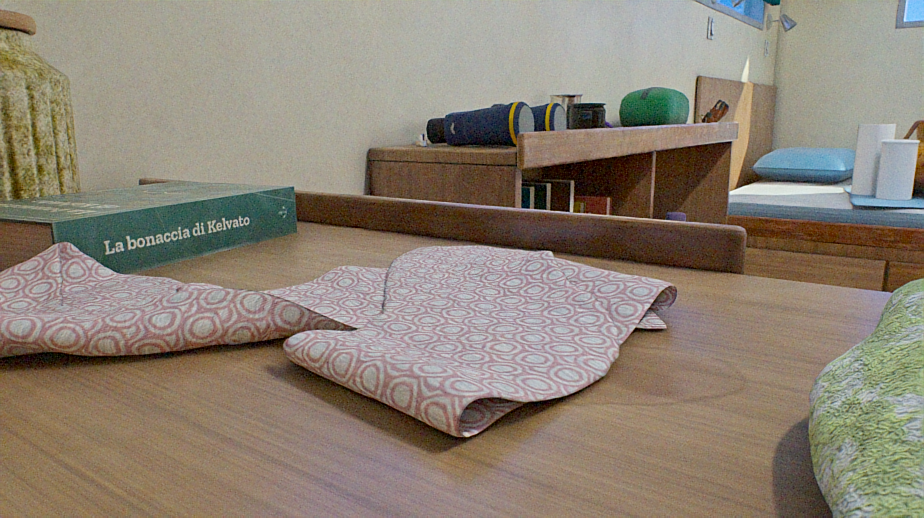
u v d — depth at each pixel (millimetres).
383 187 1032
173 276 373
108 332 239
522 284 314
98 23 692
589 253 418
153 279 356
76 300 316
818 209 2221
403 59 1083
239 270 386
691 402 202
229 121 832
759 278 353
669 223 386
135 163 741
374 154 1031
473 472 164
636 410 197
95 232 359
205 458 172
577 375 215
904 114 3088
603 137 1076
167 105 764
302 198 569
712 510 147
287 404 204
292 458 172
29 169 468
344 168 1003
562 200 1133
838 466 134
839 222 2188
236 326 250
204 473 165
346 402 205
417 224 497
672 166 1894
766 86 3174
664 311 296
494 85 1308
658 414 194
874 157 2339
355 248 447
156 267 396
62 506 152
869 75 3141
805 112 3326
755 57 3013
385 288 323
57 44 662
